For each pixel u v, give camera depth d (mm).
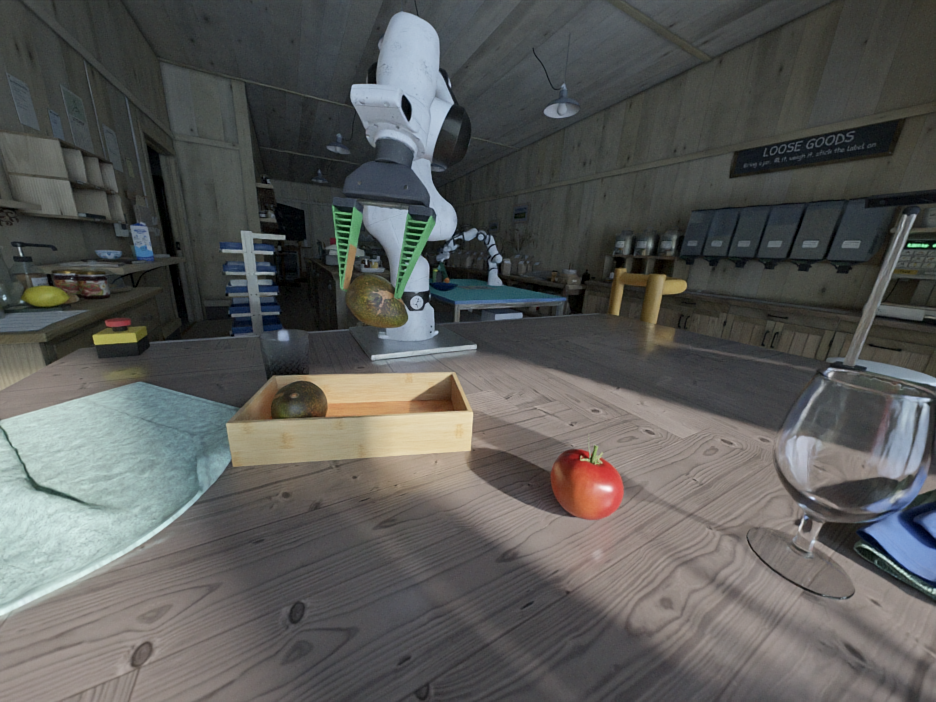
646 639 237
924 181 2287
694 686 212
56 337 904
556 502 364
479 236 3846
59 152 1513
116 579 257
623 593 269
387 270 2975
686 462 450
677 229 3545
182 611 238
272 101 4536
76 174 1675
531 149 5777
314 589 258
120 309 1253
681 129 3625
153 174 5615
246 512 327
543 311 4877
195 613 237
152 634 223
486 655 222
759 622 253
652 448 479
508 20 2899
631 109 4110
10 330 859
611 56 3342
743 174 3161
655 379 761
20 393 535
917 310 2099
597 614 252
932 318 2053
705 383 754
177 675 203
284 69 3762
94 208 1860
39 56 1745
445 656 220
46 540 278
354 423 405
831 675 222
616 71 3592
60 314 1048
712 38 3038
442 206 850
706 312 3064
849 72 2543
